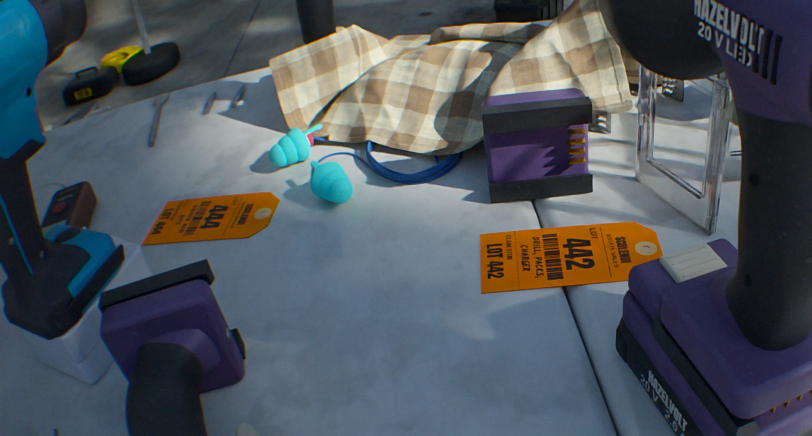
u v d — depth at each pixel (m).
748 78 0.240
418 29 2.712
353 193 0.527
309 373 0.389
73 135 0.646
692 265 0.363
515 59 0.537
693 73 0.292
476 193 0.523
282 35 2.784
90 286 0.360
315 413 0.367
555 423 0.366
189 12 3.257
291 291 0.443
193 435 0.295
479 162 0.556
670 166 0.550
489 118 0.469
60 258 0.349
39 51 0.292
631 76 0.615
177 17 3.219
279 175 0.551
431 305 0.433
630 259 0.464
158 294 0.334
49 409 0.353
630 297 0.374
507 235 0.483
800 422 0.315
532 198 0.515
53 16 0.296
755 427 0.300
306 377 0.387
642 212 0.504
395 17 2.841
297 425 0.360
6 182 0.296
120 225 0.505
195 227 0.497
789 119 0.237
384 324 0.421
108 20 3.442
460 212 0.506
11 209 0.304
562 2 2.762
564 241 0.478
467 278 0.452
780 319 0.283
